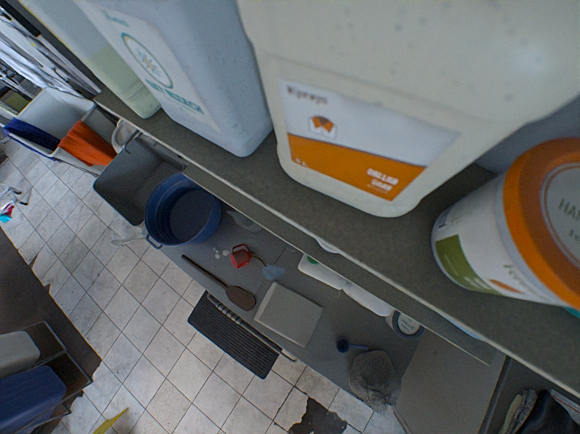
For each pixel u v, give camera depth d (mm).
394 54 76
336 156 169
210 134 259
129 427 1464
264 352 1590
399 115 103
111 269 1894
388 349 803
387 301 512
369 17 69
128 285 1834
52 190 2265
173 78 178
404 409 857
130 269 1881
